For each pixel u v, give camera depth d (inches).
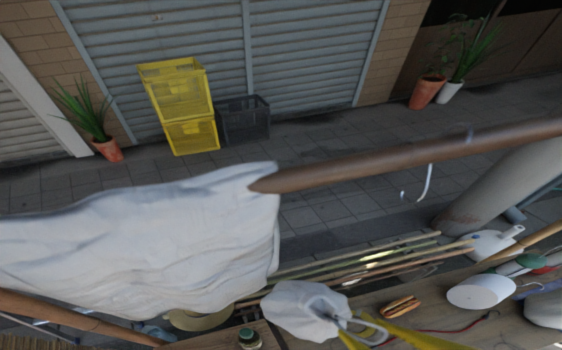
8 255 7.86
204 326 41.54
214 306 16.42
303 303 8.59
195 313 39.98
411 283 30.39
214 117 81.66
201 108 74.35
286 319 11.83
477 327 26.73
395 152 8.92
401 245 53.45
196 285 12.74
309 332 12.01
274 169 8.38
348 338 8.96
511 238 55.88
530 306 26.51
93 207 7.50
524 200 61.06
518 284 29.56
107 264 9.58
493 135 9.40
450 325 27.01
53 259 8.46
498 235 54.43
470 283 25.17
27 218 7.35
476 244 56.25
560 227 31.16
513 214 61.93
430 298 29.06
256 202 9.01
